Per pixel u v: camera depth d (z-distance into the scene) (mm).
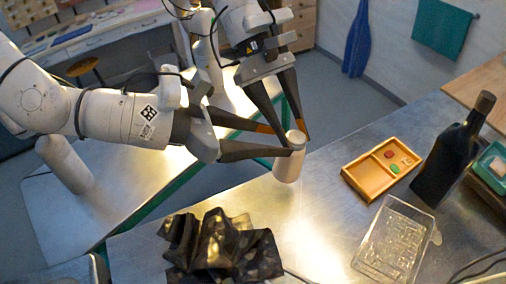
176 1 714
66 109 280
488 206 433
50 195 704
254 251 450
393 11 1718
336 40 2498
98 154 820
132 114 300
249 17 340
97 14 2110
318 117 2036
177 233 458
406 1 1569
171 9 1886
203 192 1631
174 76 310
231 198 548
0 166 1986
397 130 639
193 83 322
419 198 487
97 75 2265
